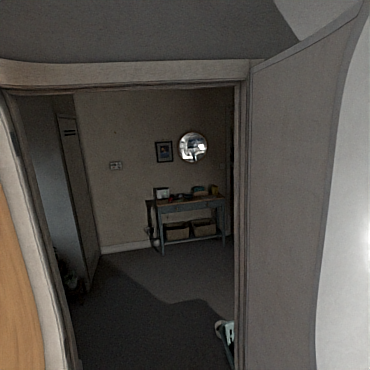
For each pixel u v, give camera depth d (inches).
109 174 127.07
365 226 20.23
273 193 27.37
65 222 96.79
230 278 109.88
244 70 29.86
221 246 137.97
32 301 32.32
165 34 27.56
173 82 29.25
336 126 17.35
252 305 37.30
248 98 31.05
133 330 85.03
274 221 27.85
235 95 33.35
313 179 20.54
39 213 31.97
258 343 36.51
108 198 130.51
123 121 121.13
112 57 27.23
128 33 26.86
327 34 17.73
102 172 126.14
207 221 142.68
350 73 16.28
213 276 112.01
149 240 141.29
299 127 21.61
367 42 15.93
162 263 124.98
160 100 121.59
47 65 25.80
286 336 27.97
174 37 27.81
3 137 27.16
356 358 23.94
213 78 29.61
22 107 83.04
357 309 22.63
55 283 35.13
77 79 26.85
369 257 21.23
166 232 130.59
